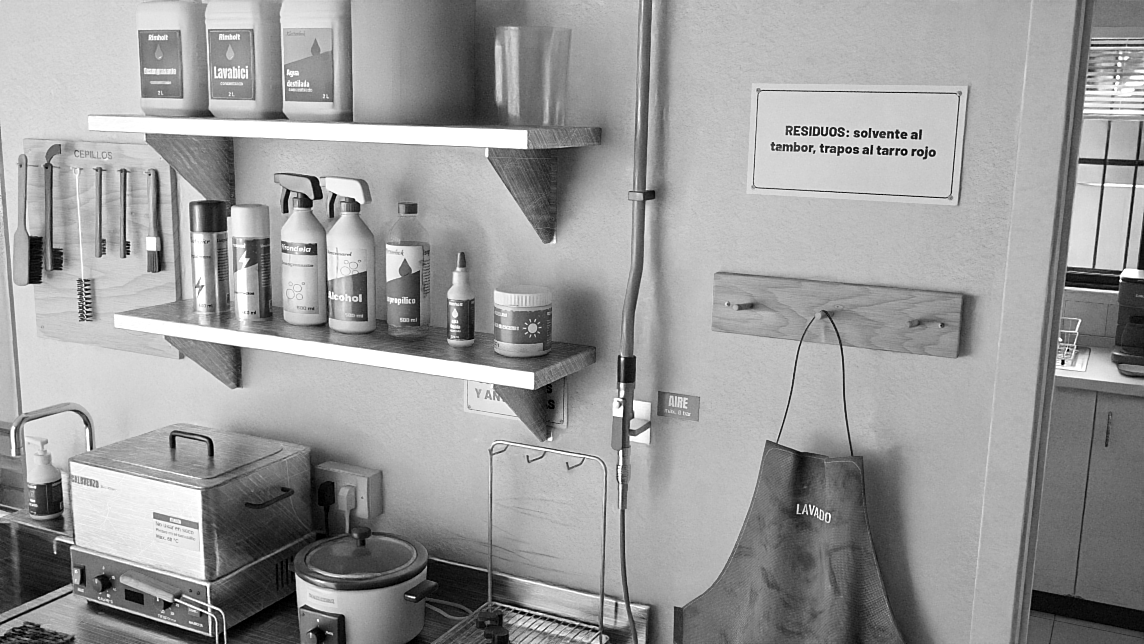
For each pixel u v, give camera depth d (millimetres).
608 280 1808
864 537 1626
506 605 1939
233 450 2006
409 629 1844
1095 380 3832
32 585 2380
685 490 1808
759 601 1702
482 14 1830
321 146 2019
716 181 1700
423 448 2029
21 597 2399
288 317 1957
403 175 1951
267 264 1982
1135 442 3831
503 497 1969
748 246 1694
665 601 1858
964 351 1579
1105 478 3893
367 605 1787
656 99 1721
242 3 1845
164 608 1874
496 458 1962
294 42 1807
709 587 1818
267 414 2184
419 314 1844
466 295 1789
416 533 2068
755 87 1646
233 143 2110
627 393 1748
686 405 1782
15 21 2315
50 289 2378
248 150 2096
